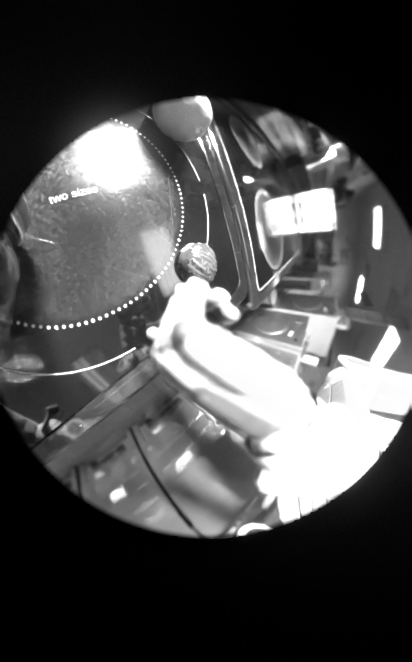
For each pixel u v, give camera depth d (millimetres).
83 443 624
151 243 106
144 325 117
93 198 61
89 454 643
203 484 489
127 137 52
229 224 173
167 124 53
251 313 2048
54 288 59
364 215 2161
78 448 582
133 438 835
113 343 98
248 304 270
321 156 274
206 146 109
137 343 114
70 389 71
